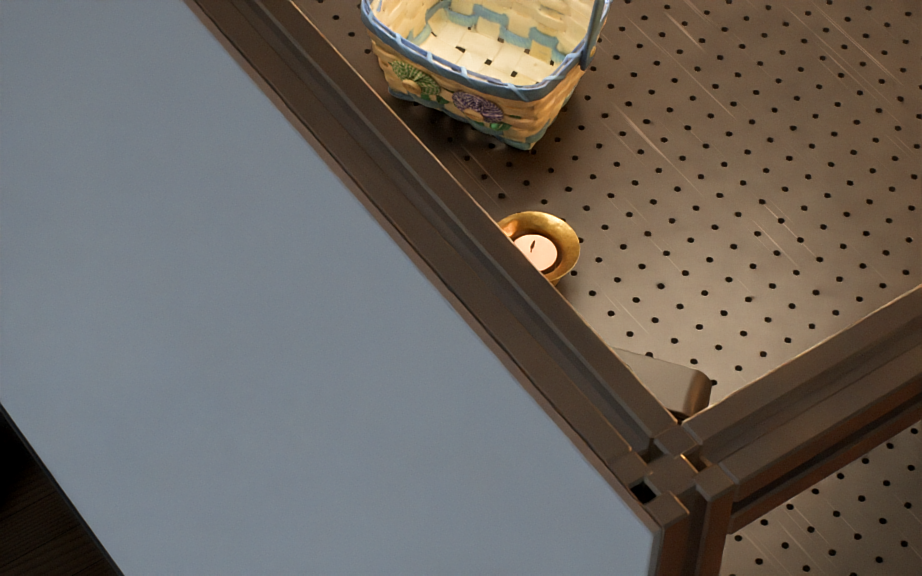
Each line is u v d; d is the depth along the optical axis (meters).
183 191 1.377
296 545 1.488
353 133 1.211
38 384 1.852
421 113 2.194
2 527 3.000
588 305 2.064
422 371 1.197
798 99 2.221
